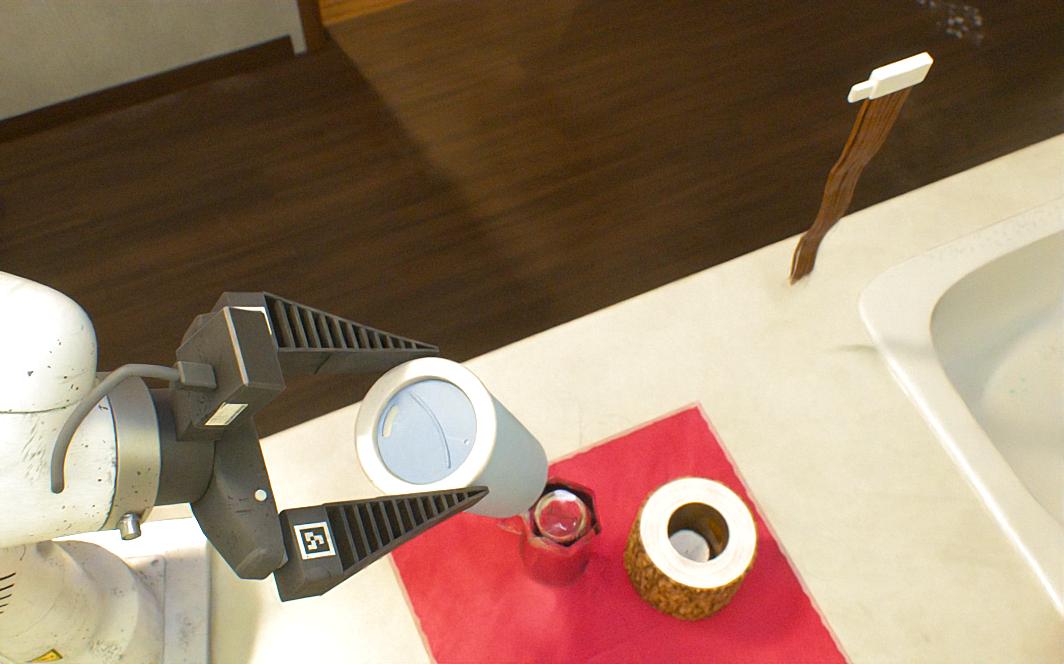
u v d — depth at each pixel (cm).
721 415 102.0
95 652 80.3
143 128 212.5
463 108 218.2
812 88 224.6
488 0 233.0
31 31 191.9
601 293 198.4
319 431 99.6
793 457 100.2
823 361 105.3
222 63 216.5
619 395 102.6
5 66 195.6
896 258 111.5
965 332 121.8
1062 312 125.3
